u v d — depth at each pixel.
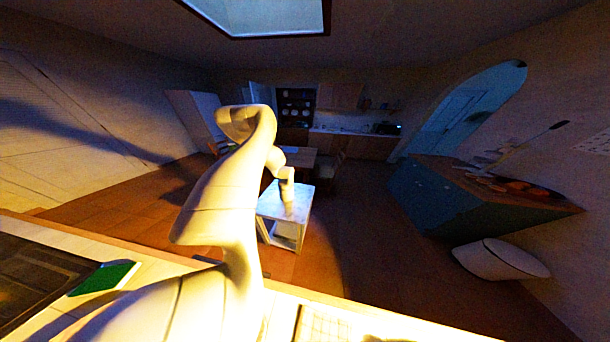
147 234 1.159
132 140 1.891
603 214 0.665
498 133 1.123
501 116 1.124
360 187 1.970
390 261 1.025
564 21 0.894
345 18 1.040
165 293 0.074
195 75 2.582
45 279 0.360
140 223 1.260
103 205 1.454
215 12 1.155
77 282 0.352
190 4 0.961
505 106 1.111
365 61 1.973
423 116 2.040
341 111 2.855
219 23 1.211
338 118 2.965
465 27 1.093
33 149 1.251
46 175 1.336
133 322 0.060
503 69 1.983
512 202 0.756
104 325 0.058
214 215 0.098
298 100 2.852
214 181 0.118
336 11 0.968
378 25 1.077
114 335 0.055
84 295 0.323
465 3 0.852
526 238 0.882
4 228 0.489
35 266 0.386
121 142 1.787
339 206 1.574
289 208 0.680
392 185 1.774
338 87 2.321
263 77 2.688
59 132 1.365
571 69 0.833
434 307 0.794
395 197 1.745
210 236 0.092
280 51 1.727
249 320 0.077
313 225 1.309
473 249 0.949
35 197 1.295
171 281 0.083
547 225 0.814
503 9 0.889
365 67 2.262
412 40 1.329
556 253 0.768
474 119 2.490
